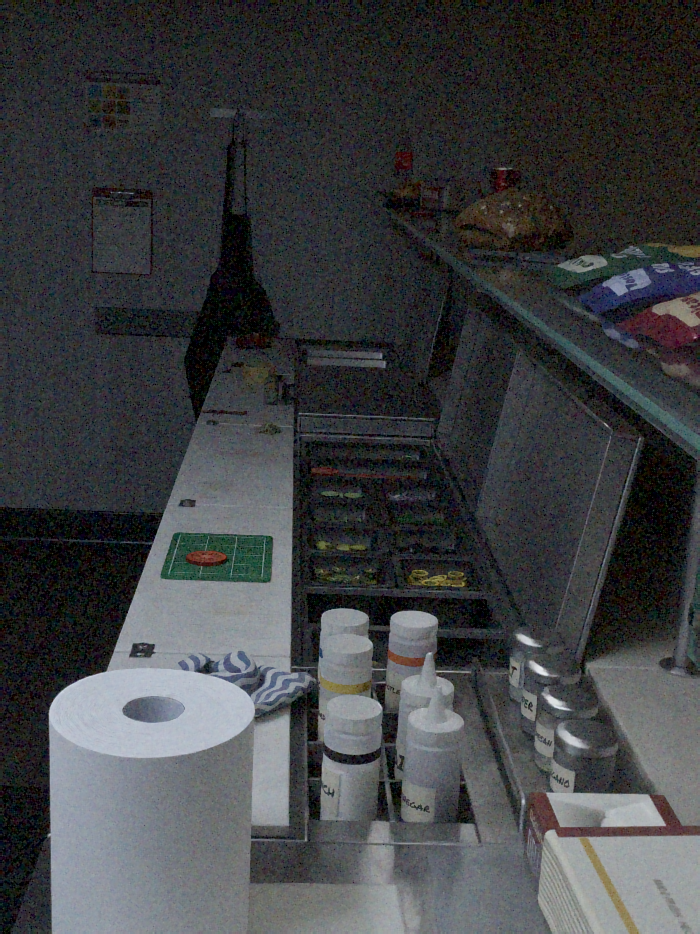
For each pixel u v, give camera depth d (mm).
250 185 4746
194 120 4680
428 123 4714
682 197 4817
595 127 4740
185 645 1756
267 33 4614
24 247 4772
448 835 1332
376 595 2113
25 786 3171
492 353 2842
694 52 4686
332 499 2623
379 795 1444
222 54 4626
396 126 4712
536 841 1240
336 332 4897
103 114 4662
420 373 3878
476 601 2150
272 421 3076
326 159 4731
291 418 3243
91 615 4319
